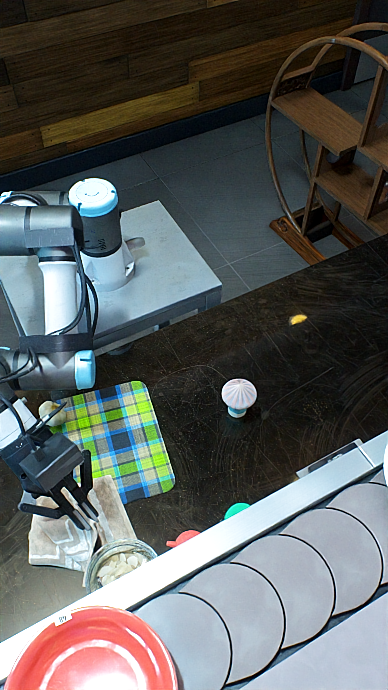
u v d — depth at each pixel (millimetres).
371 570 598
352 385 1119
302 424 1068
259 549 610
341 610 575
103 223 1105
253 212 2501
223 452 1033
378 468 673
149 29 2341
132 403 1088
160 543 937
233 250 2364
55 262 878
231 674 541
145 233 1329
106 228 1117
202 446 1039
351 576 594
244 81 2755
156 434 1050
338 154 1918
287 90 2109
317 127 1997
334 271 1296
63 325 891
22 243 876
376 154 1797
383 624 564
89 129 2535
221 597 581
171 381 1120
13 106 2295
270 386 1116
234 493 988
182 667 544
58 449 770
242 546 620
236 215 2488
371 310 1230
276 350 1166
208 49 2537
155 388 1111
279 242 2394
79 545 890
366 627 563
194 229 2435
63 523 893
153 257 1284
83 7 2155
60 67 2273
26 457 776
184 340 1179
